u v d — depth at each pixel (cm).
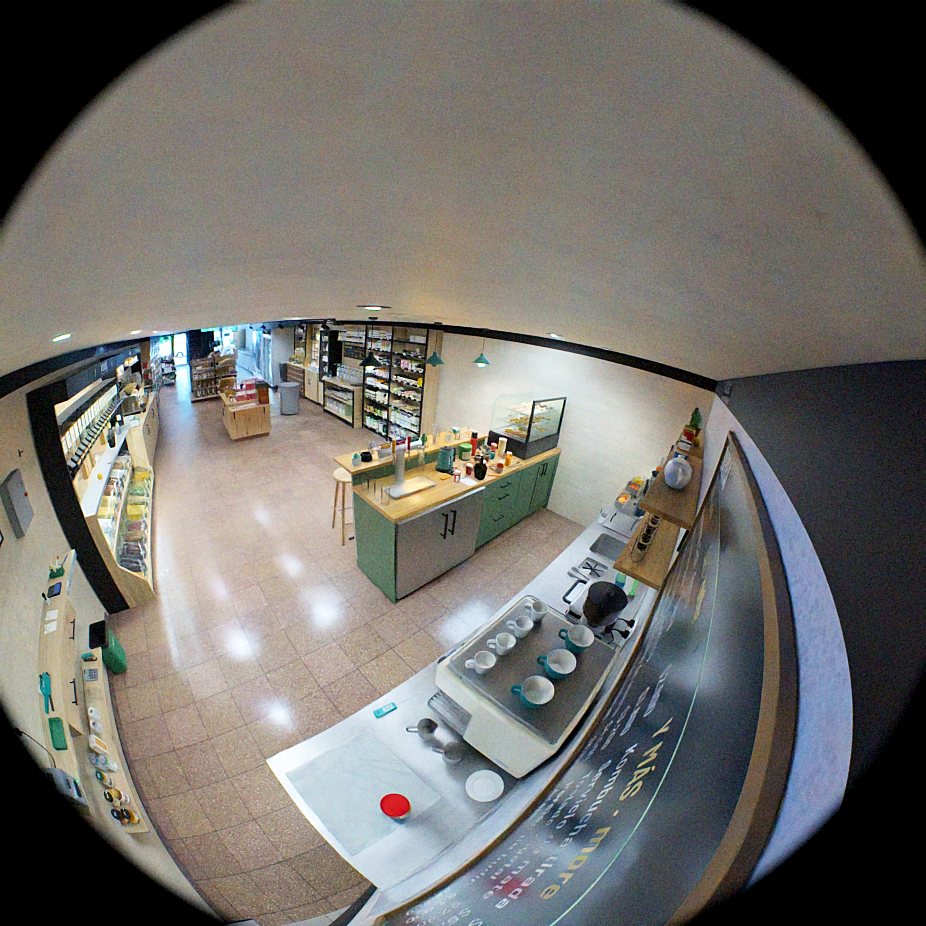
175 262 14.5
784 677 7.7
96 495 151.3
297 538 315.9
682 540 104.0
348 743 81.4
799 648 8.8
